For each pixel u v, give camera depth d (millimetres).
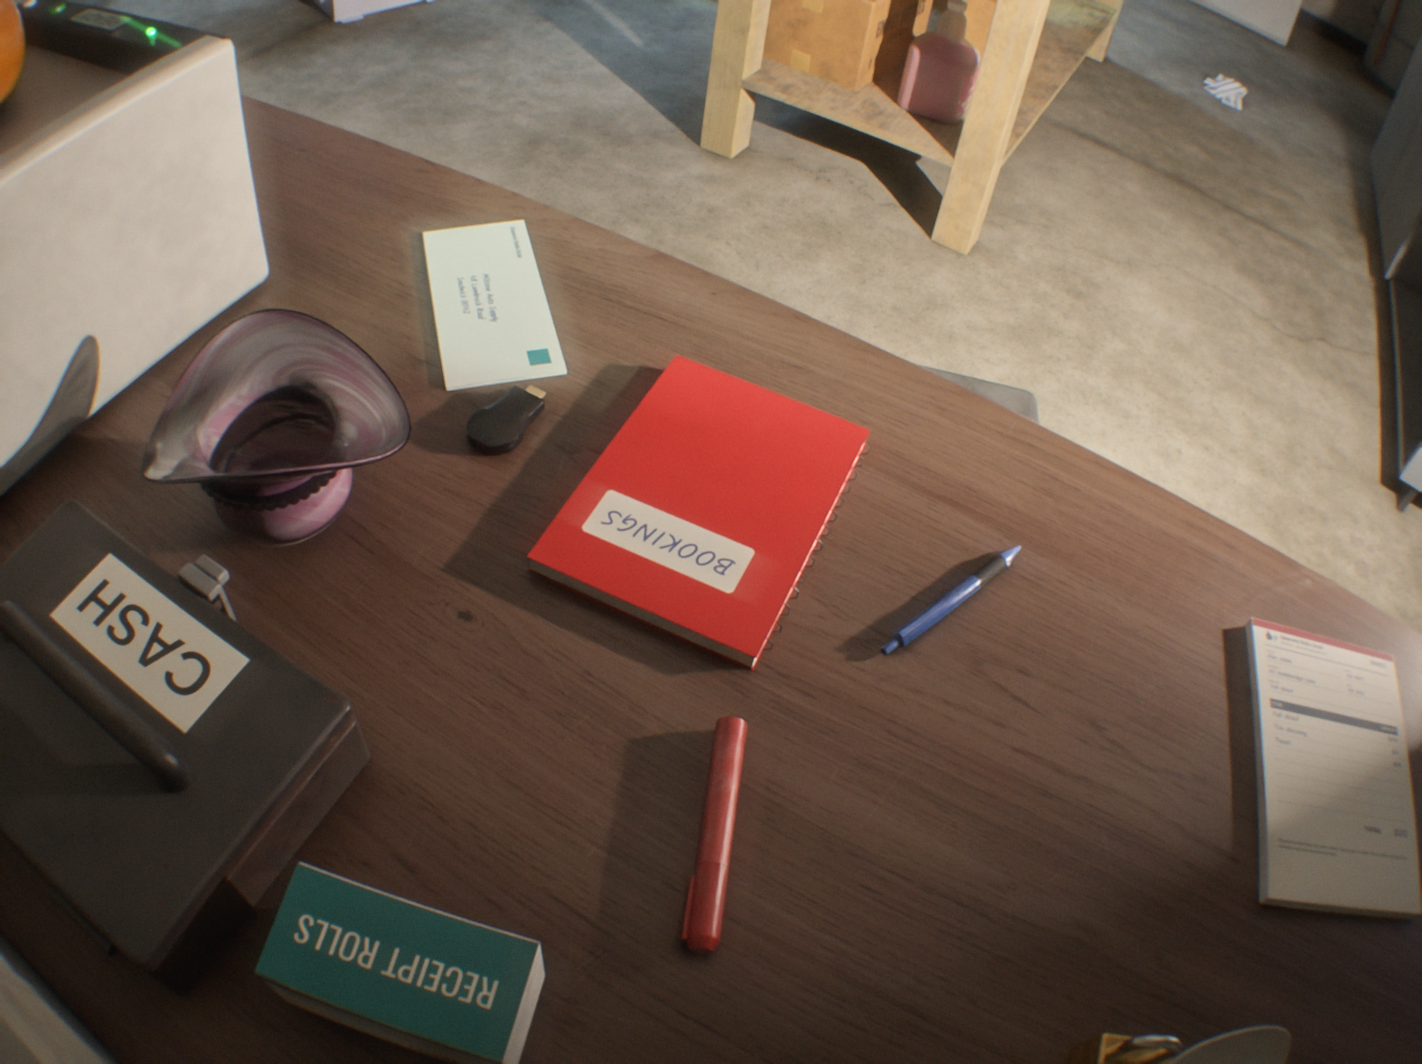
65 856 404
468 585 615
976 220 2157
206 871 416
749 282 2067
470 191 889
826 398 756
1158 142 2840
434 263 809
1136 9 3783
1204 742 593
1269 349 2184
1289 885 517
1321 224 2702
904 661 613
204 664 486
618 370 751
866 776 561
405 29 2772
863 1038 461
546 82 2577
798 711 584
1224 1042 407
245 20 2811
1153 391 2007
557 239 851
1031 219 2385
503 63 2641
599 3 2988
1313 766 574
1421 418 1935
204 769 449
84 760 439
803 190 2328
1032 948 499
